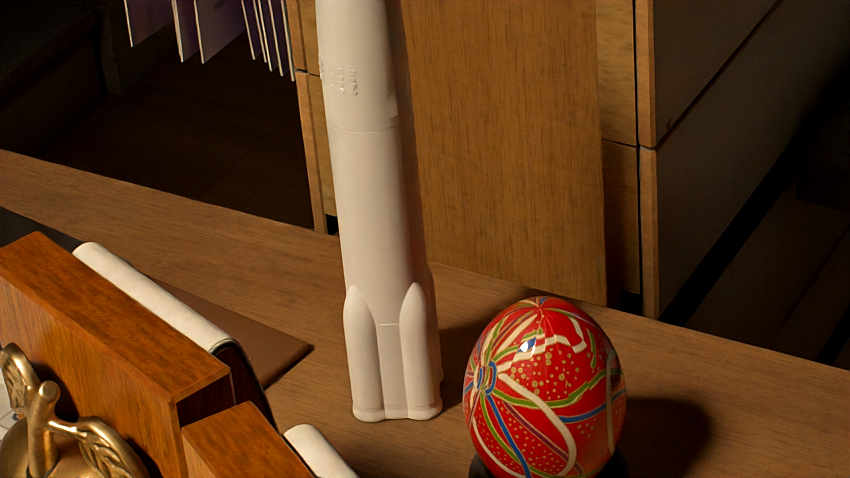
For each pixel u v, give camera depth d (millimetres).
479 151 715
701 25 675
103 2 2450
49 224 740
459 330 674
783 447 617
